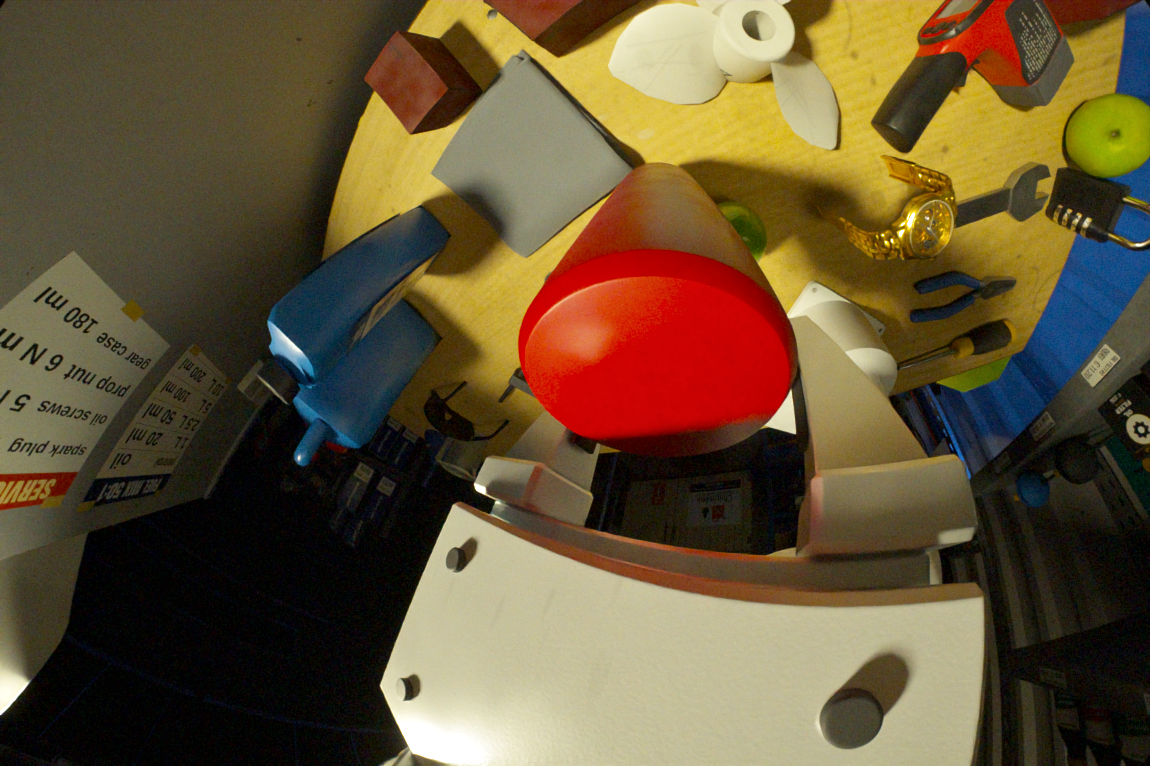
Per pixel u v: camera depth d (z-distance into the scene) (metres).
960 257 0.081
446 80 0.101
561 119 0.144
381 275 0.181
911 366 0.180
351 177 0.200
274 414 2.487
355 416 0.258
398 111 0.113
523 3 0.055
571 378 0.051
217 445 0.280
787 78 0.063
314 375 0.157
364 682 2.815
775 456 1.976
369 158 0.183
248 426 0.410
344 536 1.257
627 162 0.161
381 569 8.697
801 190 0.135
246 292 0.206
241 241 0.144
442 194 0.216
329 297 0.144
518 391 0.458
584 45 0.097
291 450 4.559
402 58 0.079
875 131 0.069
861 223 0.127
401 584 6.955
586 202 0.191
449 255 0.276
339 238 0.276
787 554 0.154
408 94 0.103
